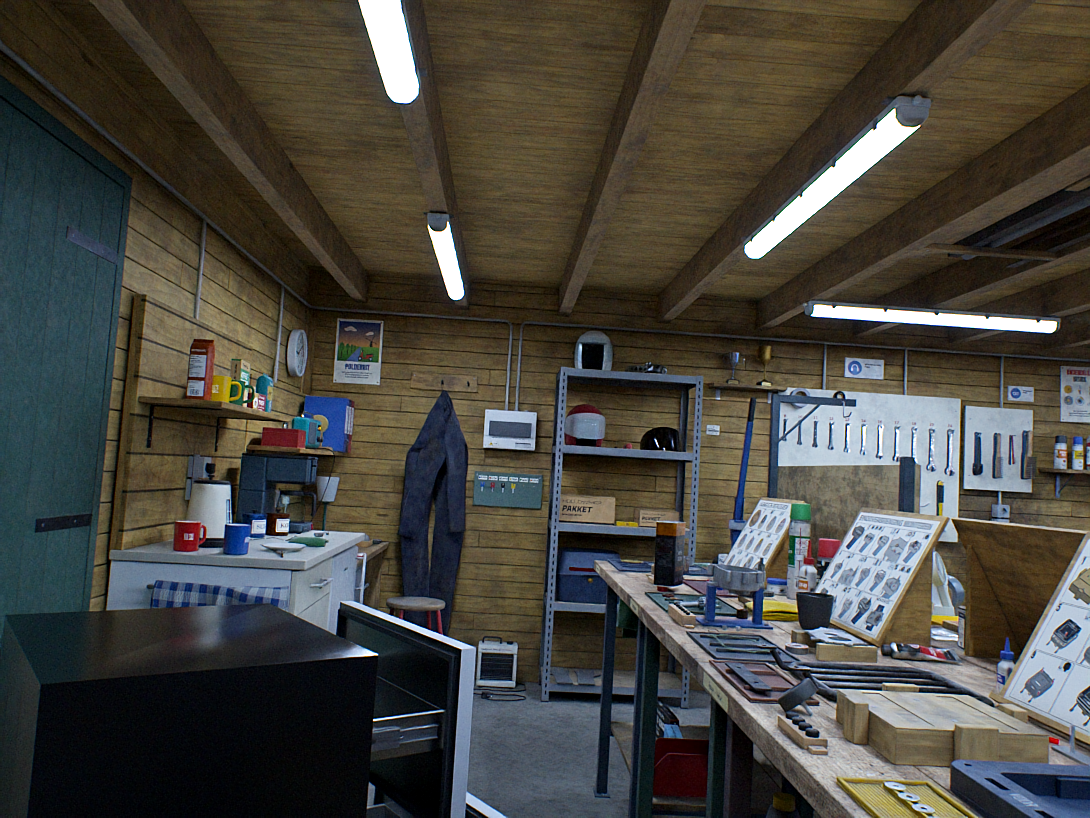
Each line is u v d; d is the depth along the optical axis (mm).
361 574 4102
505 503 4967
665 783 2566
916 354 5174
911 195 3144
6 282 2015
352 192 3505
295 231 3522
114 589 2610
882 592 1949
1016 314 4508
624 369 5077
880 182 3031
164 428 2877
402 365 5013
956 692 1446
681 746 2721
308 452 3976
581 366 4798
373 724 1609
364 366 4999
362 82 2481
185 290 3135
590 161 2997
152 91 2632
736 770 1511
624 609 3418
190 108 2321
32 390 2154
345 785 1521
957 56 1802
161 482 2881
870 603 1972
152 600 2548
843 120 2322
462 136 2841
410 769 1788
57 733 1255
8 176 1996
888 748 1084
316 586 2826
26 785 1264
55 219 2210
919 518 1987
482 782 3308
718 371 5105
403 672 1851
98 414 2511
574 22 2080
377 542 4809
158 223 2845
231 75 2475
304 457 3550
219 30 2226
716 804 1625
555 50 2224
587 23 2081
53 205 2197
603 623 4962
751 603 2242
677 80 2350
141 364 2665
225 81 2429
